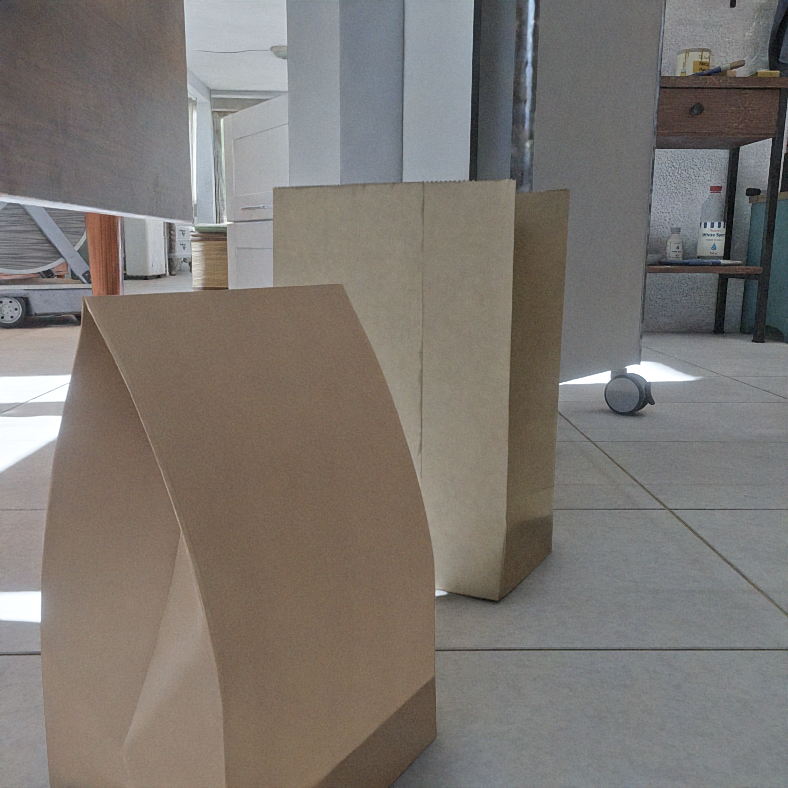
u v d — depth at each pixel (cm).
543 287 72.8
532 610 67.4
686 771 47.0
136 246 679.3
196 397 35.4
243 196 289.0
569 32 114.8
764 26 279.9
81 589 38.0
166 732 34.7
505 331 64.7
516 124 110.4
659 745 49.4
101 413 36.2
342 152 116.7
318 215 71.6
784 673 58.0
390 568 43.8
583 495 99.0
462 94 104.2
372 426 45.2
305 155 123.2
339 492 41.2
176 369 35.2
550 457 77.3
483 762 47.5
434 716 49.3
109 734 36.7
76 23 78.4
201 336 37.3
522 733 50.4
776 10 272.1
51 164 72.2
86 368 34.8
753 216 287.0
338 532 40.5
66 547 37.6
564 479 105.7
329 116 119.1
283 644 36.1
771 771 47.2
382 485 44.5
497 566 68.0
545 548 79.2
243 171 288.6
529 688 55.5
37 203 70.8
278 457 38.3
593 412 149.3
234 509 35.0
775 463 114.9
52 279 326.7
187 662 33.7
